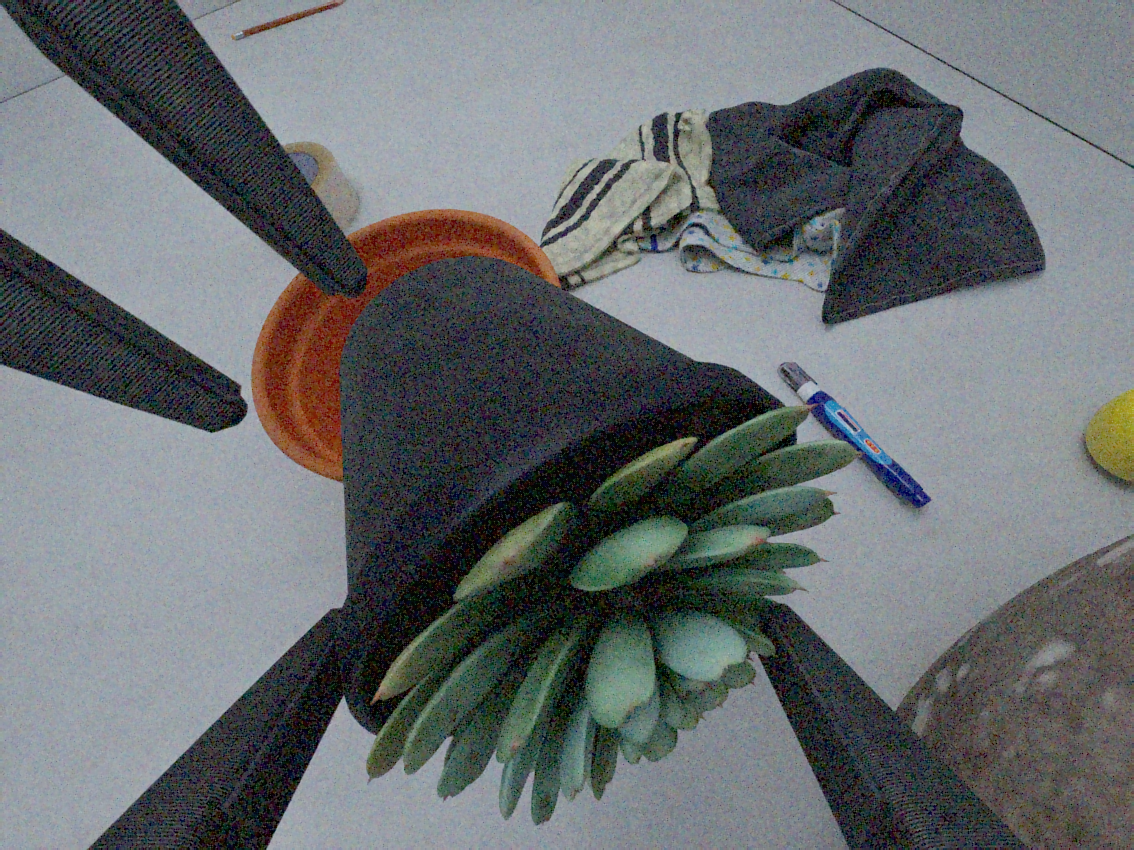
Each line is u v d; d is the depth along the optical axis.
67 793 0.316
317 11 0.728
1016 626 0.147
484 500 0.060
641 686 0.061
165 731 0.323
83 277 0.541
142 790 0.310
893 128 0.388
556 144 0.523
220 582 0.363
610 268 0.434
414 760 0.067
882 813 0.057
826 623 0.296
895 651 0.285
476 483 0.062
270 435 0.278
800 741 0.075
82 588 0.377
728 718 0.282
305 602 0.347
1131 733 0.097
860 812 0.060
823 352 0.373
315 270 0.058
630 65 0.565
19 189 0.638
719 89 0.524
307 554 0.363
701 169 0.442
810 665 0.076
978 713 0.131
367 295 0.368
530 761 0.075
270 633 0.341
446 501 0.062
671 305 0.412
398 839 0.280
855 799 0.061
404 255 0.362
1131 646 0.109
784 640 0.081
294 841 0.287
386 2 0.715
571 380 0.074
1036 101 0.442
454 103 0.582
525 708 0.061
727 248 0.421
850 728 0.065
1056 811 0.099
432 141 0.556
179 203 0.575
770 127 0.412
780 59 0.531
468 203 0.503
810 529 0.320
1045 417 0.329
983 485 0.317
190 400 0.054
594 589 0.058
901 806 0.056
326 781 0.298
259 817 0.062
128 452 0.427
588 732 0.070
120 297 0.517
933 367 0.356
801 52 0.531
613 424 0.063
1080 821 0.095
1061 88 0.422
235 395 0.057
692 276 0.422
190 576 0.369
